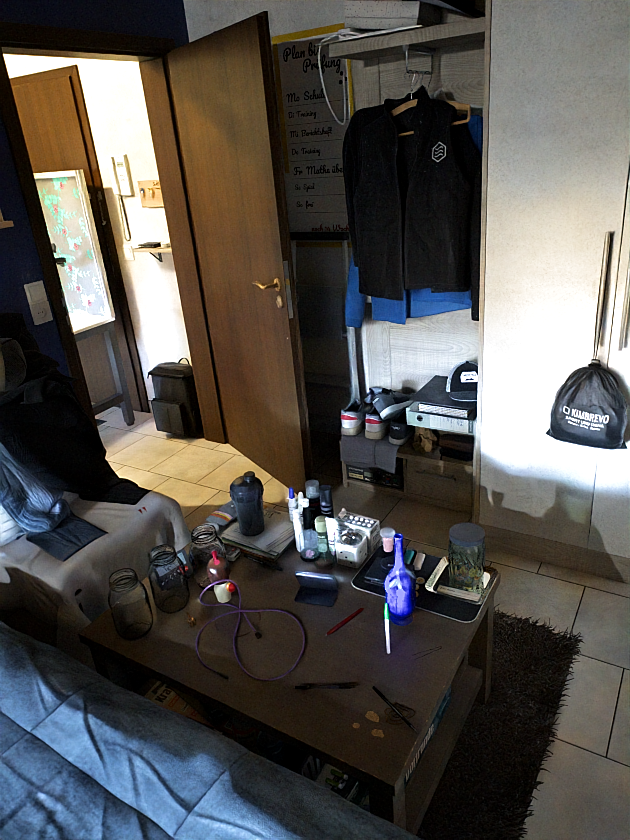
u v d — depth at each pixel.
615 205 1.824
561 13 1.711
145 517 2.072
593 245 1.896
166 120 2.952
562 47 1.740
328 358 3.246
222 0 2.779
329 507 1.907
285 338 2.664
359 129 2.450
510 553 2.486
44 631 2.317
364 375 3.171
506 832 1.502
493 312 2.138
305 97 2.755
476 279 2.443
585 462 2.177
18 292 2.394
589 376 1.984
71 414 2.124
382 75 2.526
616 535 2.224
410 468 2.820
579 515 2.267
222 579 1.657
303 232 2.958
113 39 2.573
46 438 2.058
